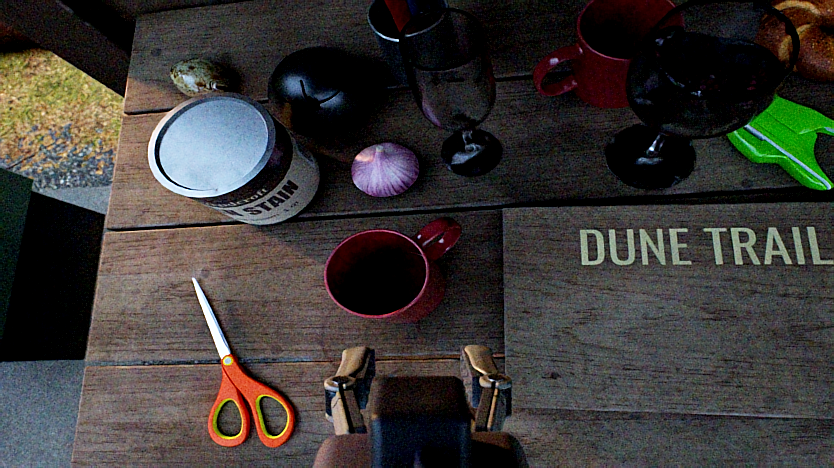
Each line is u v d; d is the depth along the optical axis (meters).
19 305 1.293
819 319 0.449
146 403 0.533
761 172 0.509
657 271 0.480
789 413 0.433
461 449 0.129
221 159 0.466
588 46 0.466
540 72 0.498
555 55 0.484
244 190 0.463
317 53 0.537
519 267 0.499
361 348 0.247
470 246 0.530
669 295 0.472
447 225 0.459
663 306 0.470
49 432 1.425
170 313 0.557
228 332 0.541
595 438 0.464
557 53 0.483
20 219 1.279
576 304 0.482
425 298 0.445
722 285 0.468
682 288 0.472
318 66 0.527
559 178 0.536
